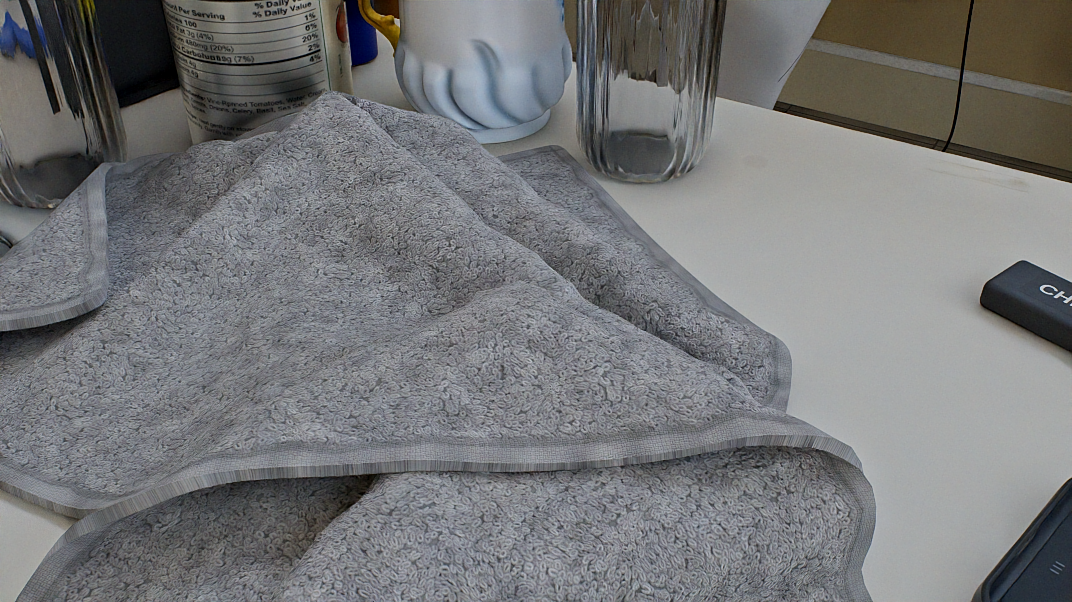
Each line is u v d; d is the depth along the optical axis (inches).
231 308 15.48
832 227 18.05
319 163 16.68
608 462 10.99
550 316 12.01
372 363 11.93
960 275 16.90
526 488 10.93
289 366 13.74
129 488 12.61
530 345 11.79
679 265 16.82
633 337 12.06
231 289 15.68
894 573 12.09
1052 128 77.79
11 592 11.85
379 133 16.66
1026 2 74.75
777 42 25.73
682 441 10.97
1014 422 14.13
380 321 14.97
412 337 12.24
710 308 15.90
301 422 11.13
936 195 18.92
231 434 11.12
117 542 11.17
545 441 11.11
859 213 18.42
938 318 15.98
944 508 12.89
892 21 80.34
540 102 20.21
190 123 19.29
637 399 11.35
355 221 16.05
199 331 15.19
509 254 14.94
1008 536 12.53
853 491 11.20
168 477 10.70
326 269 15.74
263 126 18.38
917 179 19.38
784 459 11.48
